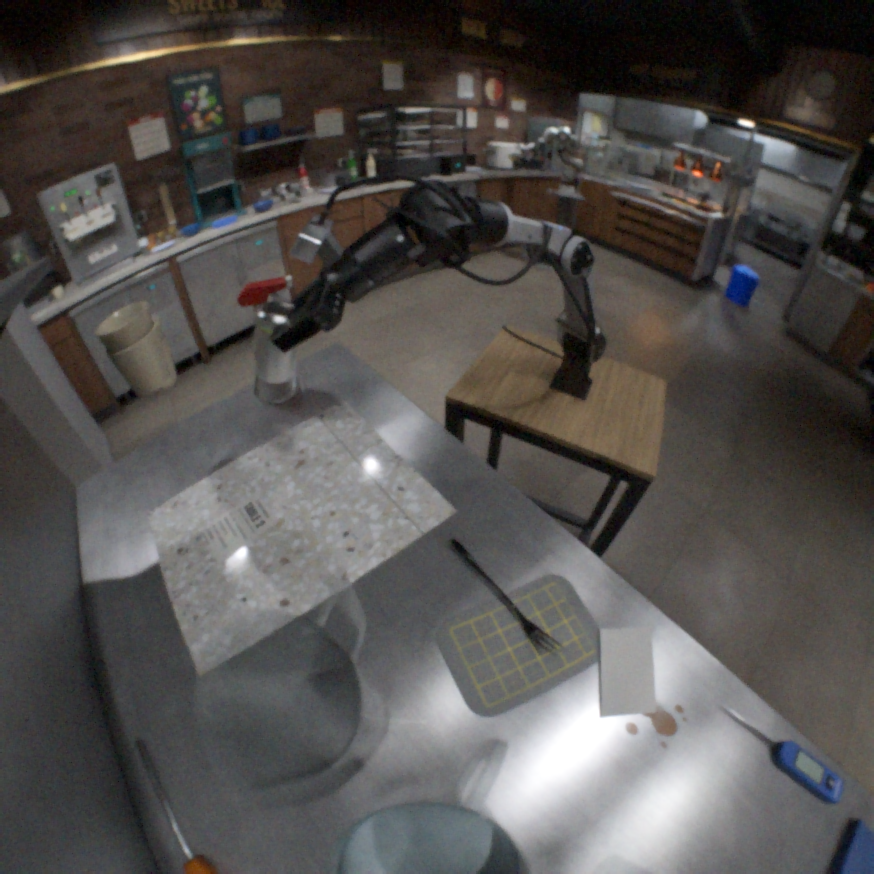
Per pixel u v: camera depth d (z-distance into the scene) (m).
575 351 0.752
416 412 0.658
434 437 0.617
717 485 1.618
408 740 0.317
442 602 0.432
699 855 0.190
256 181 2.391
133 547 0.460
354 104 2.408
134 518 0.496
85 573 0.416
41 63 0.876
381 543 0.485
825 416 2.006
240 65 1.660
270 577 0.445
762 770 0.235
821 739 0.715
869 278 2.044
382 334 2.536
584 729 0.314
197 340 2.251
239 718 0.317
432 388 2.125
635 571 1.348
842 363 2.483
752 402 2.087
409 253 0.348
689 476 1.667
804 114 1.826
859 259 2.138
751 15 1.082
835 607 1.061
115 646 0.349
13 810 0.111
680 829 0.214
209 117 1.798
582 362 0.740
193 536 0.479
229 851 0.208
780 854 0.166
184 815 0.225
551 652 0.363
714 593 1.234
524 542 0.486
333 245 0.352
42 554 0.339
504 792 0.273
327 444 0.605
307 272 2.541
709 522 1.474
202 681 0.341
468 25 2.287
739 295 3.248
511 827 0.245
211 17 1.285
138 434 1.919
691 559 1.356
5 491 0.307
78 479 1.337
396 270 0.372
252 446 0.608
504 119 3.360
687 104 2.688
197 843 0.207
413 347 2.415
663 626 0.388
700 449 1.791
